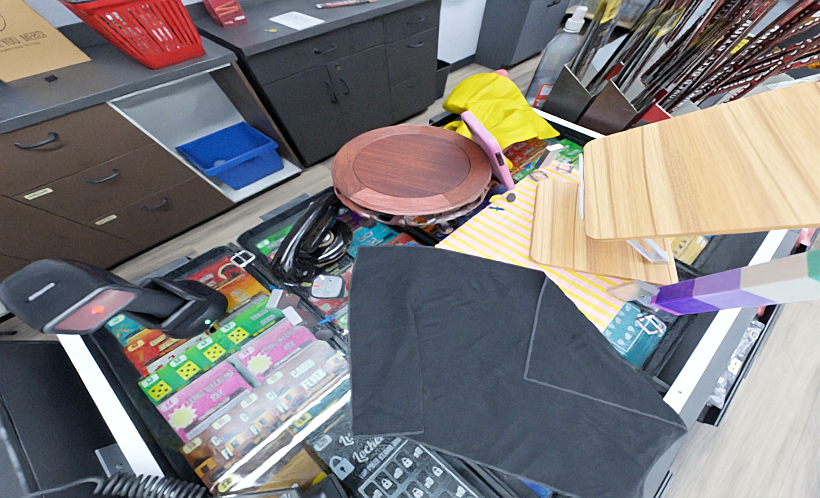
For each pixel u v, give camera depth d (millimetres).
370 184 410
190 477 342
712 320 432
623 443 333
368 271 457
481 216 519
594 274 451
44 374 373
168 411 380
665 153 355
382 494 335
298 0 1366
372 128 1957
